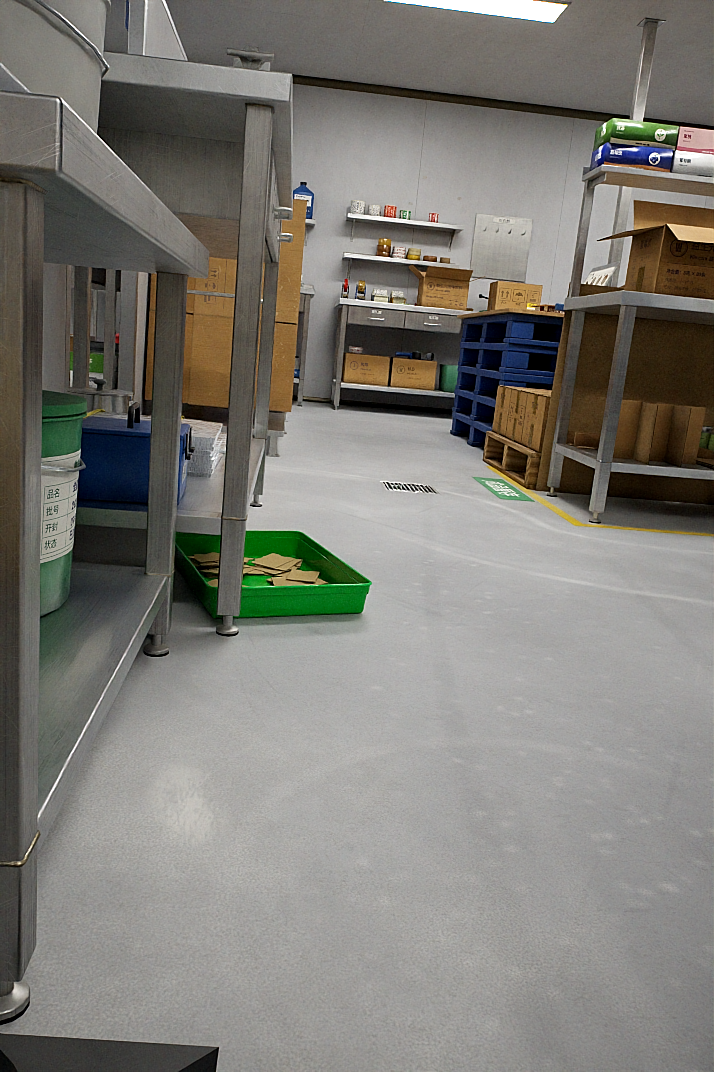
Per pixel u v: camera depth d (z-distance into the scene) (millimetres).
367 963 690
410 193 6619
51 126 444
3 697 541
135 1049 547
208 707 1131
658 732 1187
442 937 729
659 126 2808
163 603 1267
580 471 3287
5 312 488
